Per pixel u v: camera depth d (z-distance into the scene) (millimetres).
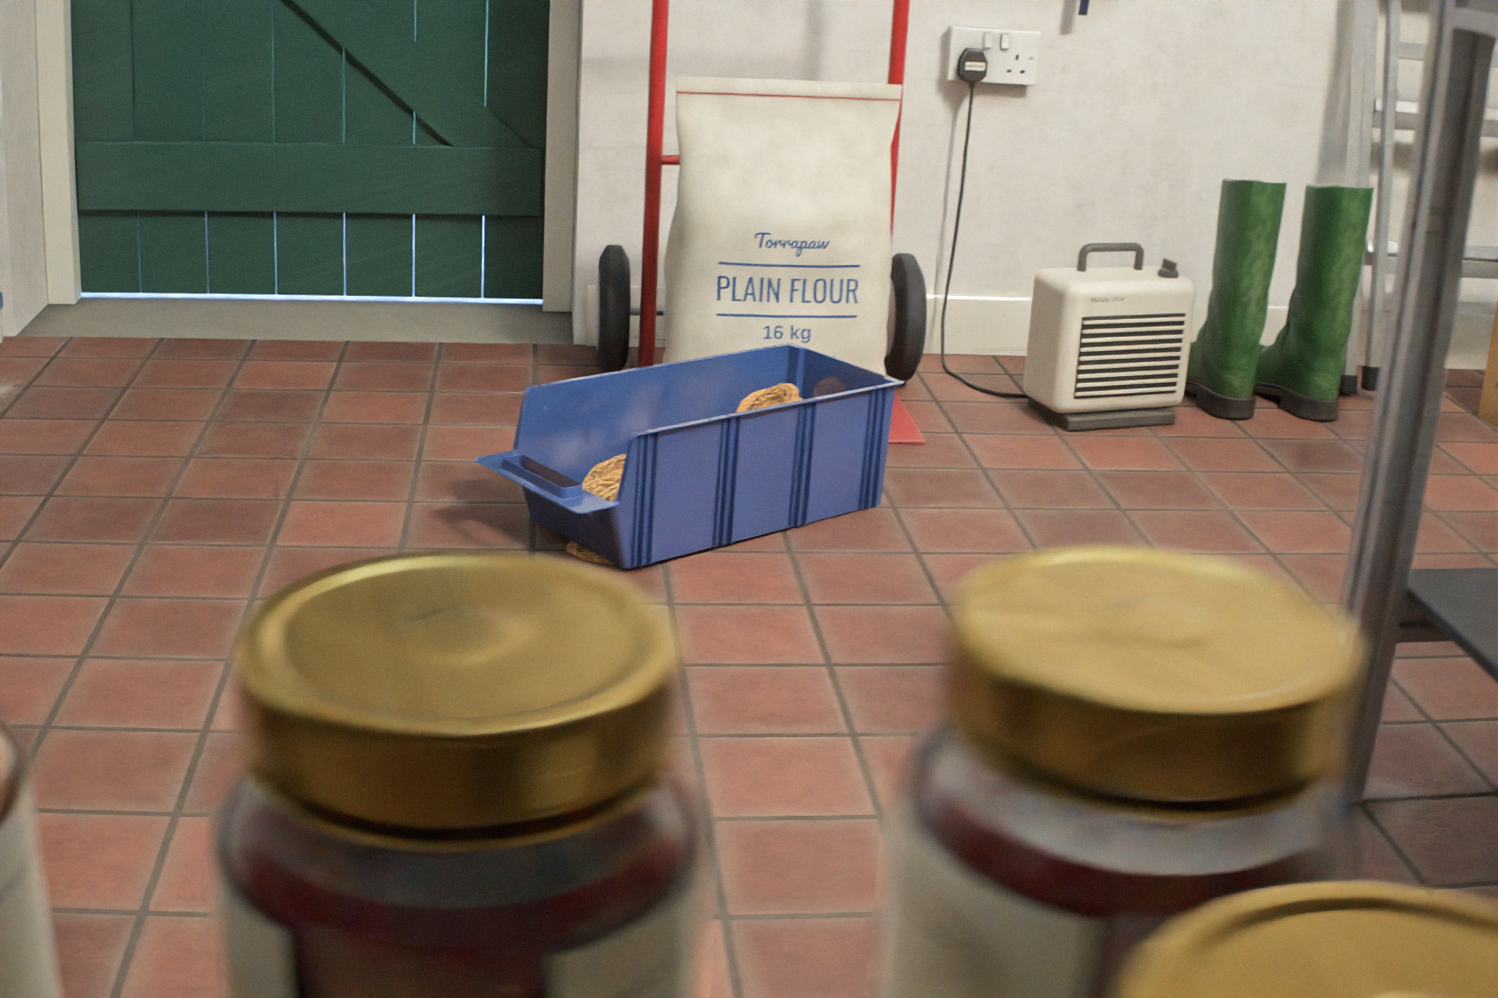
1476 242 3025
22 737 1581
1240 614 301
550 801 253
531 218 3100
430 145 3027
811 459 2162
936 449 2507
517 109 3035
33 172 2887
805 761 1637
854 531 2193
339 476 2279
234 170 2998
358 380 2673
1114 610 299
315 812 255
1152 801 270
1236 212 2623
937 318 2954
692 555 2093
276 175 3009
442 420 2515
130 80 2944
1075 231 2943
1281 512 2333
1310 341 2708
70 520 2085
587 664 271
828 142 2466
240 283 3082
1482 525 2323
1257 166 2938
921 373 2864
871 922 1391
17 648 1752
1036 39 2796
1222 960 203
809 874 1454
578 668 269
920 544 2163
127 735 1601
